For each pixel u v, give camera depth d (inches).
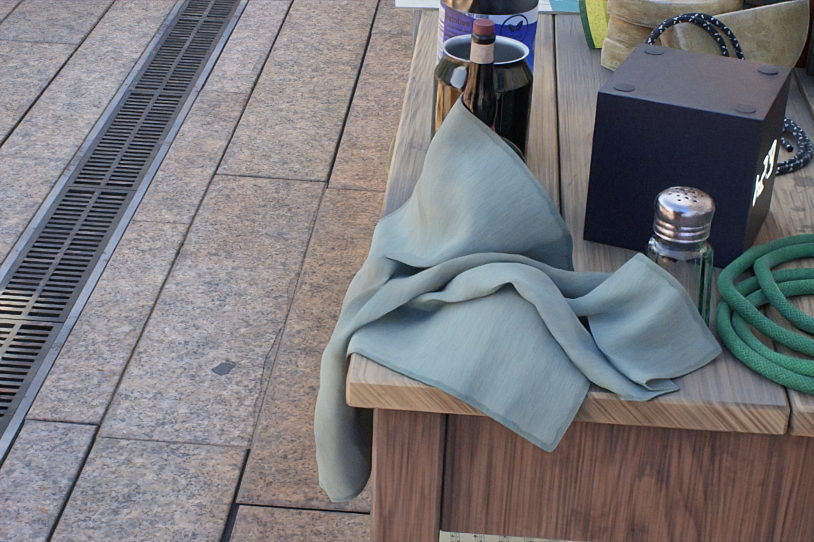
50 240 105.44
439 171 37.16
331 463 39.00
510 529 37.29
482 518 37.19
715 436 35.71
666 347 35.32
